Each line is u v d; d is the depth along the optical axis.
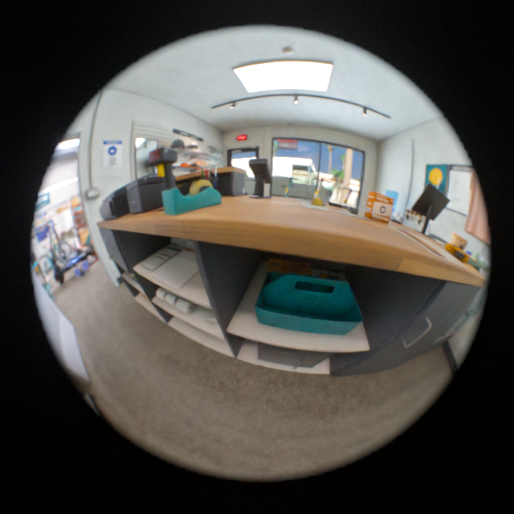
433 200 0.229
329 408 0.319
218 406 0.363
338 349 0.328
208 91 0.818
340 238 0.138
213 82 0.644
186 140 1.578
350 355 0.390
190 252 0.637
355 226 0.184
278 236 0.160
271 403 0.405
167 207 0.218
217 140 2.410
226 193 0.712
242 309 0.508
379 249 0.126
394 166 1.294
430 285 0.132
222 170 0.538
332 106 1.026
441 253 0.115
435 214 0.266
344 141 1.896
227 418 0.302
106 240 0.452
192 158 1.838
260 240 0.170
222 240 0.186
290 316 0.368
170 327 0.792
